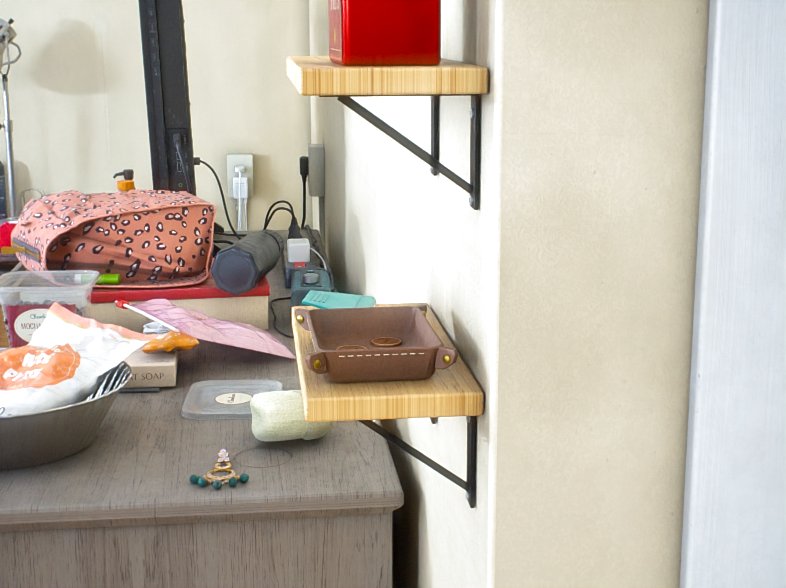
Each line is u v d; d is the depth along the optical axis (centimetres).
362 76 82.7
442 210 107.4
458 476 102.6
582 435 88.1
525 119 82.7
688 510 88.6
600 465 88.8
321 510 122.9
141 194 196.2
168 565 124.3
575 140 83.4
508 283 85.0
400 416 88.1
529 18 81.3
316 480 126.4
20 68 332.8
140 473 128.5
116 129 339.0
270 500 122.0
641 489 89.6
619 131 83.7
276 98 342.0
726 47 81.2
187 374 164.3
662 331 87.1
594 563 90.4
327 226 279.3
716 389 86.3
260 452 134.6
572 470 88.6
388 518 125.9
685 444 89.2
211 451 135.0
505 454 87.7
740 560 89.4
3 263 298.0
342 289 235.9
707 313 85.0
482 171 87.8
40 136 337.2
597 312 86.3
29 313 166.9
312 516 123.9
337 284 250.0
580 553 90.1
